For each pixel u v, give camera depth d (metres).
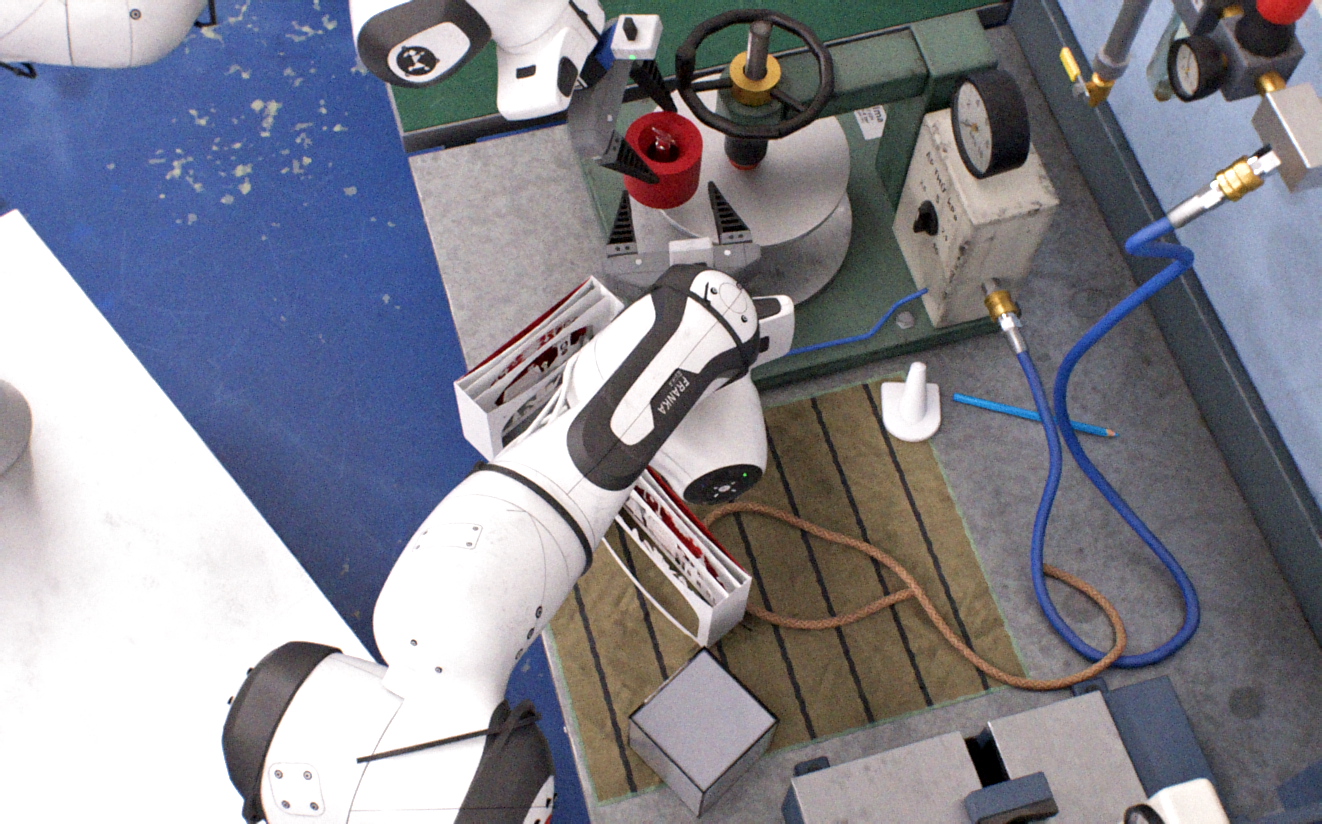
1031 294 1.765
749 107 1.534
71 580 1.775
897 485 1.655
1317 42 1.394
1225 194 1.221
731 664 1.562
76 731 1.702
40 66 2.900
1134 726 1.452
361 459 2.585
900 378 1.711
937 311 1.678
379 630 1.038
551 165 1.817
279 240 2.762
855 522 1.635
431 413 2.627
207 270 2.730
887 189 1.770
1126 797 1.411
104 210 2.774
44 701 1.715
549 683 2.432
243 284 2.721
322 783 1.014
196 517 1.813
